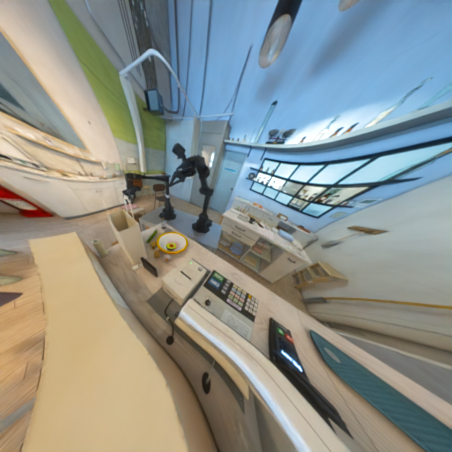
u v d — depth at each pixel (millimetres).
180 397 175
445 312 971
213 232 1052
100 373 155
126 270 493
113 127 1998
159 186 2496
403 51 1375
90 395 146
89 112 1793
